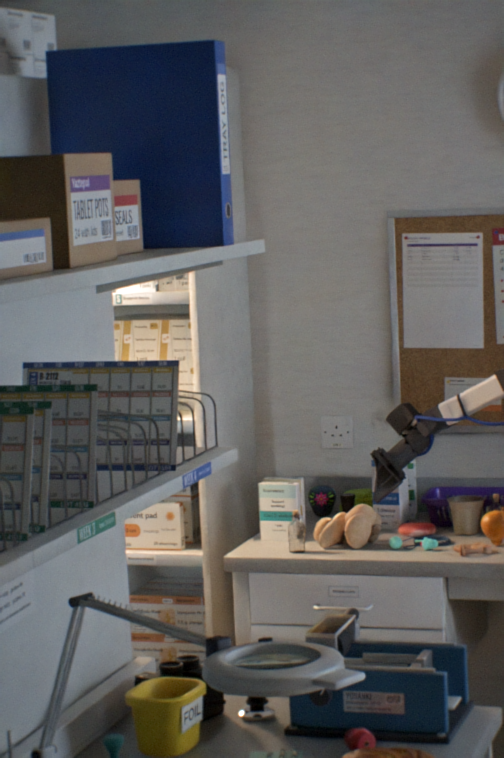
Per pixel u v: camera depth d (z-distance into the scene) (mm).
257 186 4926
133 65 2903
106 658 3216
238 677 2307
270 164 4907
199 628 4877
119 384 2768
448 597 4323
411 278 4818
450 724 3011
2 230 2256
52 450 2481
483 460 4832
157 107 2899
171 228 2916
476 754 2921
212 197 2889
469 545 4363
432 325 4817
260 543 4569
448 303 4797
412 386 4854
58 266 2440
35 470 2319
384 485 4559
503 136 4714
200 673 3120
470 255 4764
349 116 4827
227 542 4781
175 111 2891
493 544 4416
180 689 3028
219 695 3154
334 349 4917
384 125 4802
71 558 3075
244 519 4916
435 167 4776
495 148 4723
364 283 4870
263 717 3114
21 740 2884
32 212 2439
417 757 2763
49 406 2327
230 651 2415
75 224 2456
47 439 2321
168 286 4687
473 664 4908
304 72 4849
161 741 2932
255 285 4961
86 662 3132
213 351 4687
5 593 2807
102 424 2623
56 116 2953
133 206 2794
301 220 4901
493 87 4706
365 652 3156
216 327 4711
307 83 4850
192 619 4879
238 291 4883
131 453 2614
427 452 4584
